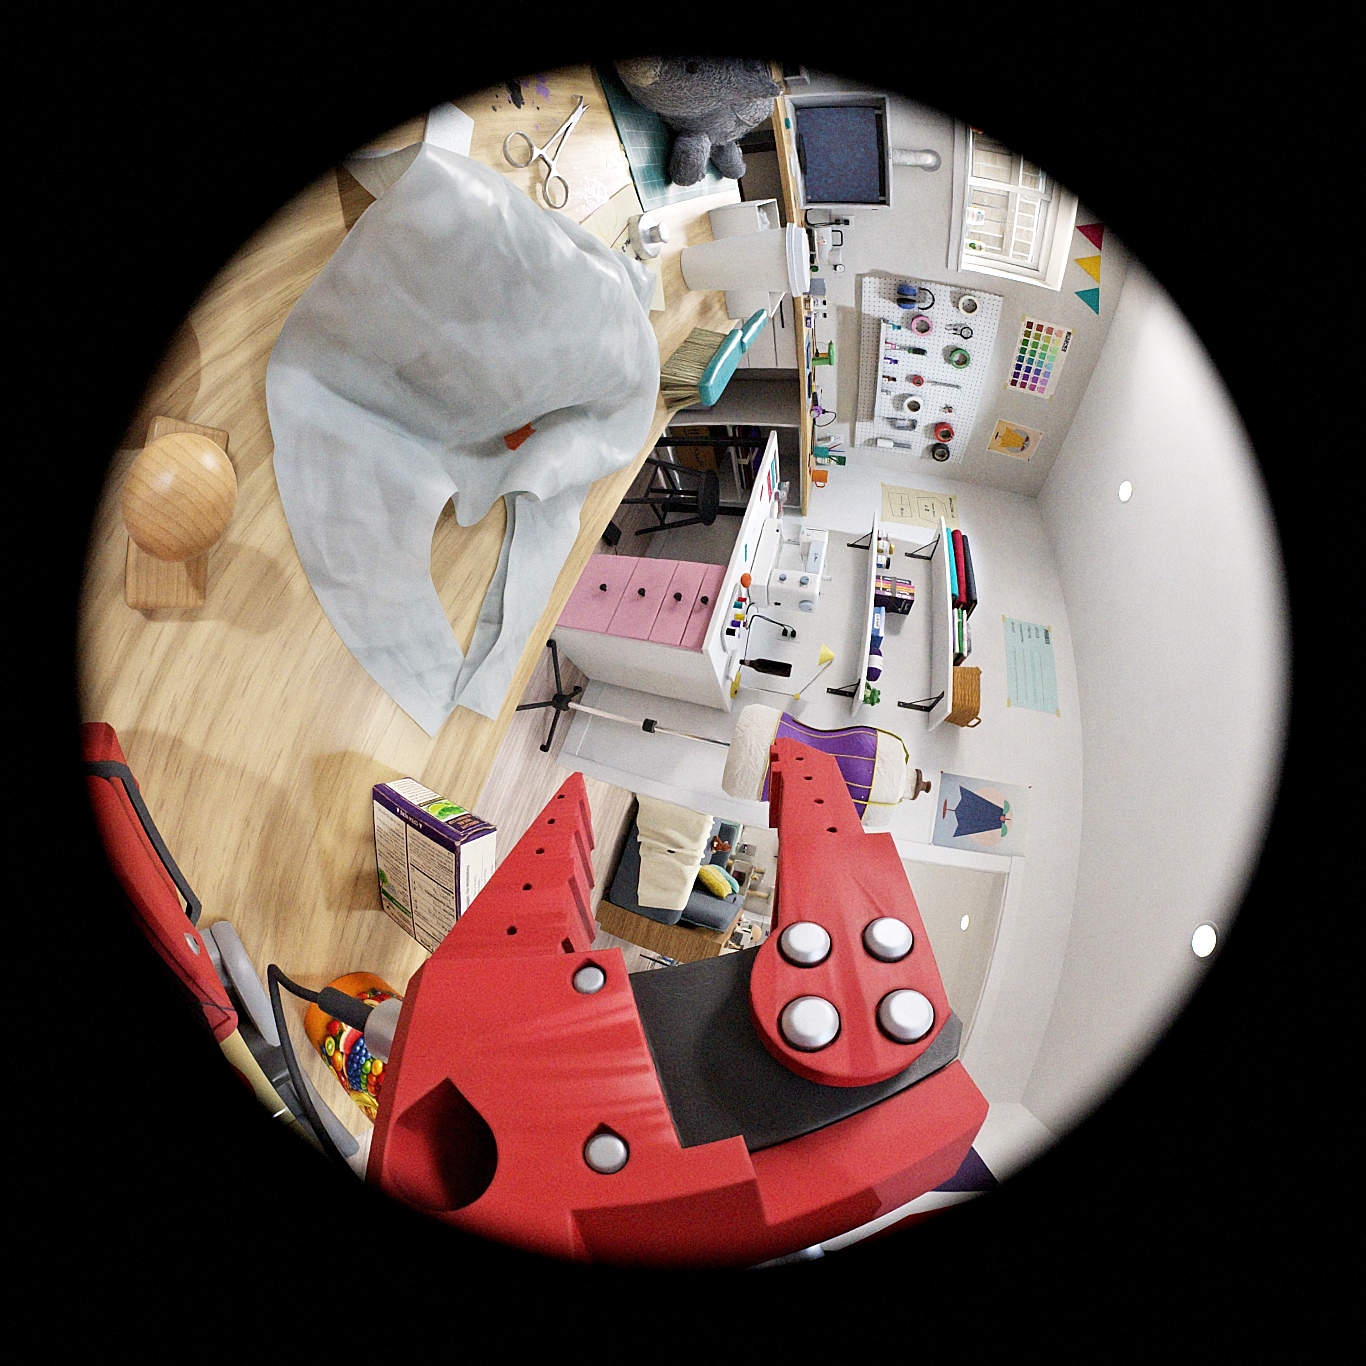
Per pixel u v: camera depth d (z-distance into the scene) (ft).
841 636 6.112
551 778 6.087
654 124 0.629
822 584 6.623
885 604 5.903
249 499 0.303
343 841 0.497
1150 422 2.677
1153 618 3.042
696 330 1.331
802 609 5.338
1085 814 3.842
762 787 4.125
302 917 0.406
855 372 5.984
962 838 4.352
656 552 7.721
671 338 1.201
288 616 0.392
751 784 4.160
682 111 0.511
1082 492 4.676
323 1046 0.329
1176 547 2.573
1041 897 3.639
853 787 3.781
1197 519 2.164
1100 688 4.097
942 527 5.714
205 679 0.287
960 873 7.393
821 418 7.159
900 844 4.521
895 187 2.836
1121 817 3.081
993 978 3.325
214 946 0.231
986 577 5.964
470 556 0.697
